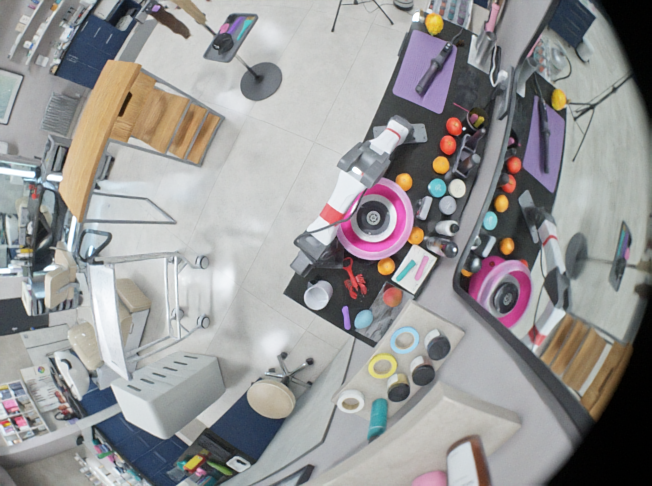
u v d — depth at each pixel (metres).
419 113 0.800
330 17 1.752
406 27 1.494
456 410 0.127
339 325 0.883
